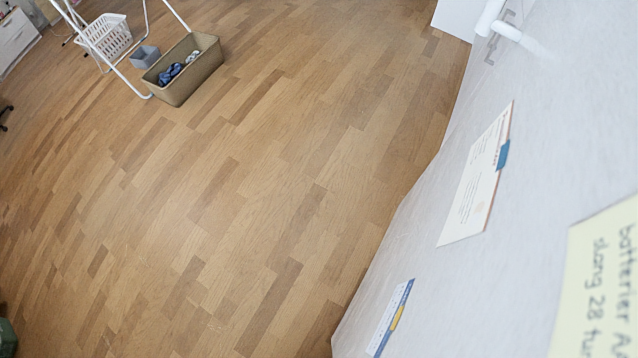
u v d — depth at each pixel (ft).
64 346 2.302
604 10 0.271
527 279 0.326
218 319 2.682
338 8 5.072
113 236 3.027
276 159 3.508
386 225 3.152
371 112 3.838
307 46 4.476
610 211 0.205
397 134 3.683
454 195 0.974
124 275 2.820
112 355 2.371
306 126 3.725
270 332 2.648
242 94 3.993
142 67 4.337
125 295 2.715
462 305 0.491
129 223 3.113
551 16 0.535
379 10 5.076
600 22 0.286
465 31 4.552
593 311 0.174
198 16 5.124
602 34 0.280
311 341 2.617
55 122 3.969
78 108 4.079
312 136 3.656
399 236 1.853
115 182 3.367
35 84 4.701
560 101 0.408
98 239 2.996
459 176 1.022
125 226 3.093
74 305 2.575
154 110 3.919
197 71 3.836
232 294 2.806
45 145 3.723
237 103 3.916
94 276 2.777
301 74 4.162
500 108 0.814
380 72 4.201
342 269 2.943
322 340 2.622
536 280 0.303
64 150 3.646
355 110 3.849
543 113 0.475
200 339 2.574
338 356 1.528
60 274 2.734
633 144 0.190
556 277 0.263
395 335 0.791
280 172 3.430
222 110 3.865
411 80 4.143
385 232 3.117
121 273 2.827
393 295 1.112
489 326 0.358
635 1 0.181
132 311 2.640
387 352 0.762
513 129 0.631
